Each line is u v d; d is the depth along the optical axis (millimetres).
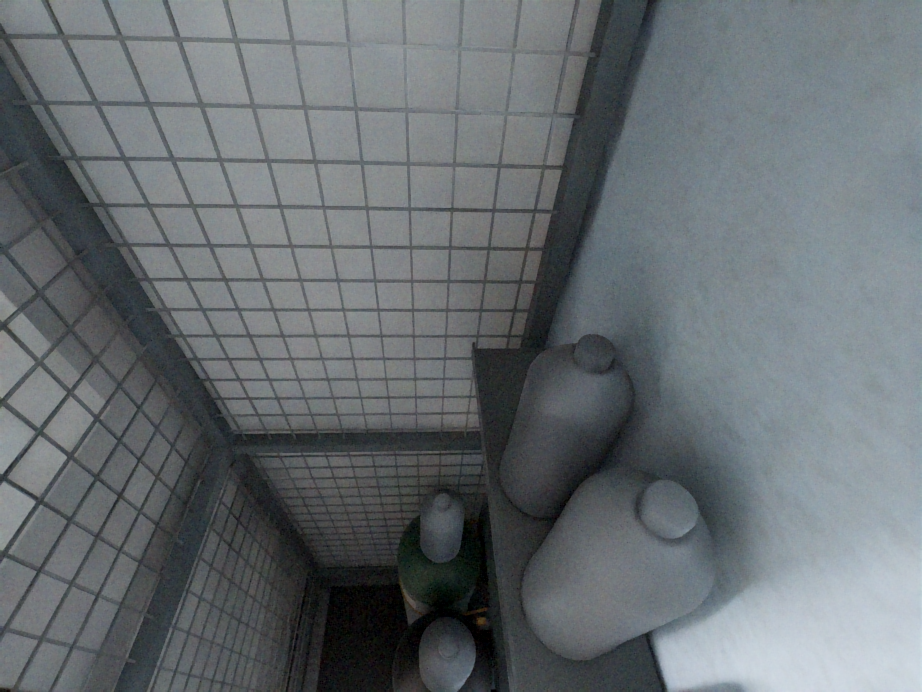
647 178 348
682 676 298
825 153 191
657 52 331
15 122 359
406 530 915
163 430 664
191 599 738
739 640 244
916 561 154
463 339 659
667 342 320
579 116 387
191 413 686
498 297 598
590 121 379
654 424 338
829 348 189
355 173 458
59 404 419
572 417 294
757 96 230
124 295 501
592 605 237
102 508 535
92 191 458
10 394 366
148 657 532
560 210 446
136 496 599
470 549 871
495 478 442
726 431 256
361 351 669
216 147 395
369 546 1356
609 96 365
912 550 155
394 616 1431
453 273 564
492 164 418
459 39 342
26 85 381
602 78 354
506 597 348
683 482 299
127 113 403
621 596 213
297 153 439
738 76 244
